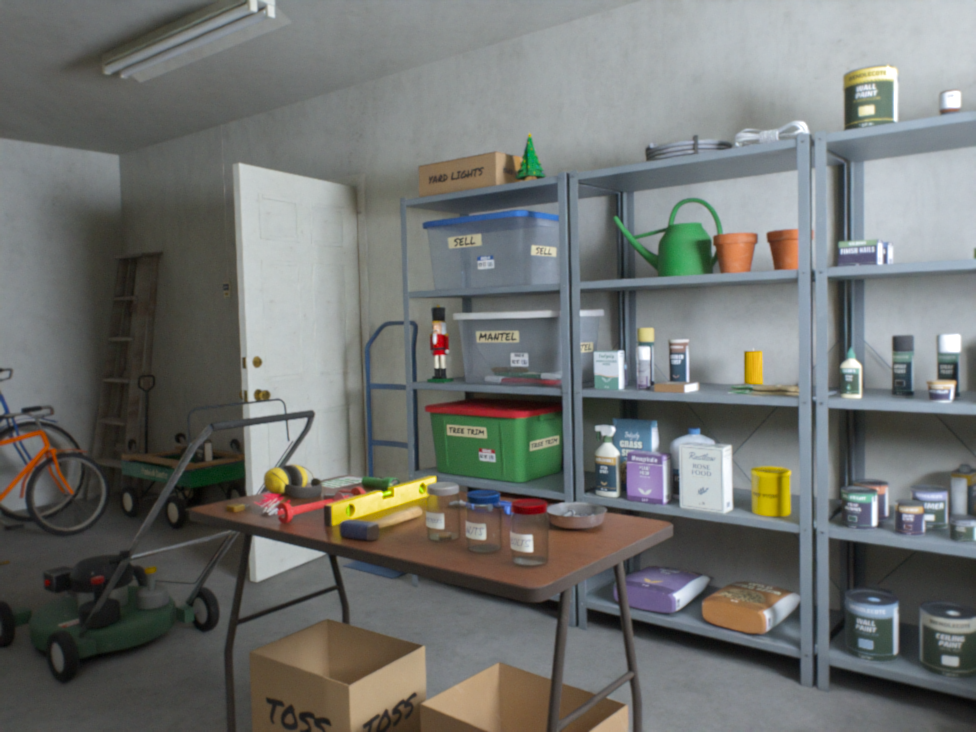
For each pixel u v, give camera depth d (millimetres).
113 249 6262
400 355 4494
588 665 2936
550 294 3848
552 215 3566
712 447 2911
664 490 3056
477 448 3638
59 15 3467
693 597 3192
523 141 3896
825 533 2657
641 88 3495
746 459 3296
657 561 3574
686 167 2969
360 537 1930
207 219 5583
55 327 5932
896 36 2869
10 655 3166
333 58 4126
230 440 5560
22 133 5514
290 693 2267
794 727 2460
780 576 3236
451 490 1895
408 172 4379
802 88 3079
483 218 3505
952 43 2764
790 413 3175
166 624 3249
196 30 3455
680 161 2902
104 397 6037
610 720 1923
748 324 3260
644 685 2765
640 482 3103
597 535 1924
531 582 1595
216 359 5610
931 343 2855
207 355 5676
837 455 3074
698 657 2979
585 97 3670
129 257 5940
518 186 3352
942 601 2617
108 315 6237
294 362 4184
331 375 4442
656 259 3160
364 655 2522
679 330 3448
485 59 4011
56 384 5942
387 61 4196
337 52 4036
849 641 2680
